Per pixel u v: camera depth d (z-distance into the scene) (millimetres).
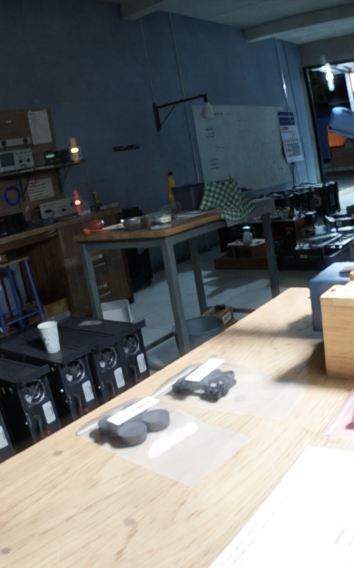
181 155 5977
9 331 3902
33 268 4049
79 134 4748
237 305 3781
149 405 462
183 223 2242
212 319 2640
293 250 4503
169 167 5808
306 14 6441
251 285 4285
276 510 310
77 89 4699
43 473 402
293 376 521
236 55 6955
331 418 421
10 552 295
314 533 278
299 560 256
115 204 4149
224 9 5953
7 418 1749
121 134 5194
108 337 1974
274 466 367
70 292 3811
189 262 5724
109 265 4123
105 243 2391
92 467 405
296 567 251
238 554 273
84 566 280
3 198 4055
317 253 4360
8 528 324
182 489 358
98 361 1891
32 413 1679
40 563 283
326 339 494
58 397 1847
